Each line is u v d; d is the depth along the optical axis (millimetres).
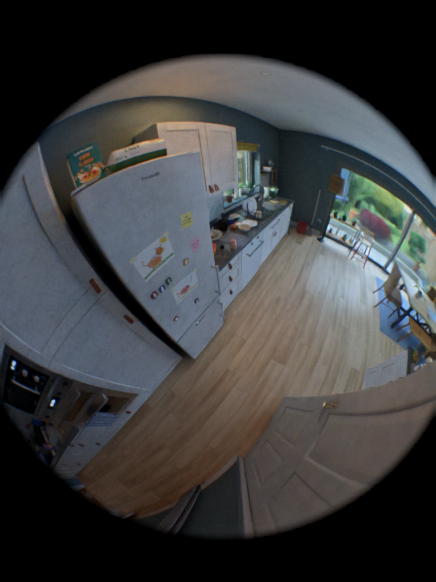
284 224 2641
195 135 644
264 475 448
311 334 1755
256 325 1925
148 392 1257
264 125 1331
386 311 1711
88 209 295
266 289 2267
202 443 1087
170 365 1435
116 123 318
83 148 235
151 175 409
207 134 690
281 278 2381
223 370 1612
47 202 173
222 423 1234
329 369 1431
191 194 619
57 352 384
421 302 899
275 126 1485
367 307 1850
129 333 810
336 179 1703
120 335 751
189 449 1034
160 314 854
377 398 236
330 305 1981
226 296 1794
